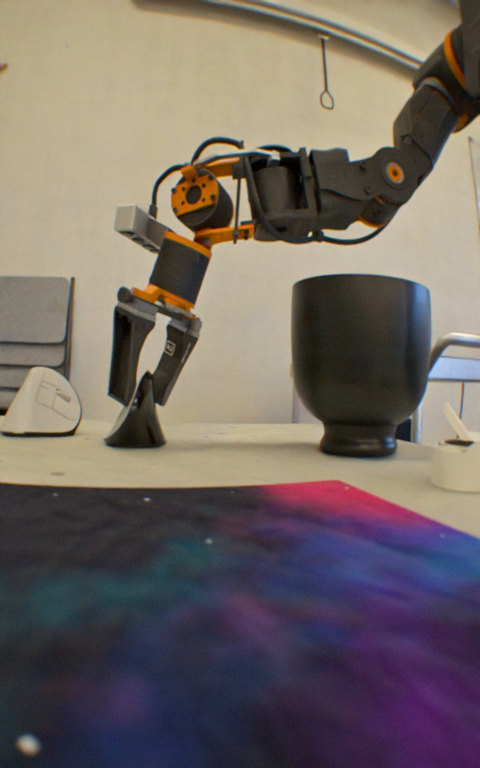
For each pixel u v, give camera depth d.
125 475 0.327
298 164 0.467
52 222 1.527
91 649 0.103
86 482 0.294
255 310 1.730
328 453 0.467
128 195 1.603
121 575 0.153
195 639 0.114
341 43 1.863
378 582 0.150
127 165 1.600
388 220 0.512
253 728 0.078
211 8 1.688
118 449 0.442
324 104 1.826
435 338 1.967
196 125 1.671
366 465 0.396
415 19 2.016
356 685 0.091
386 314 0.399
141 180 1.615
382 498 0.273
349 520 0.229
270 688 0.092
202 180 0.447
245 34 1.730
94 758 0.063
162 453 0.436
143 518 0.224
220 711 0.083
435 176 1.992
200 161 0.434
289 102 1.780
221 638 0.116
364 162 0.435
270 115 1.755
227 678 0.096
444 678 0.086
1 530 0.178
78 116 1.545
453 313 2.003
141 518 0.224
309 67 1.811
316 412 0.455
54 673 0.088
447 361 0.895
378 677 0.093
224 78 1.703
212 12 1.690
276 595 0.144
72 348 1.550
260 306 1.735
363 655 0.104
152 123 1.625
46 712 0.074
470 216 2.056
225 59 1.704
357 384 0.407
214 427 0.696
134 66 1.602
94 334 1.571
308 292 0.439
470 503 0.248
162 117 1.635
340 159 0.445
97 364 1.574
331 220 0.478
